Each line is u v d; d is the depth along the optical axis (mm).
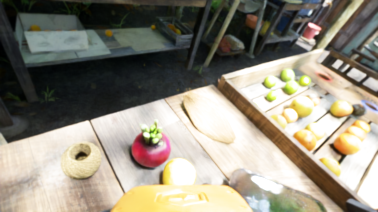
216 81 2260
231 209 121
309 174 526
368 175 632
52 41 1368
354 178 606
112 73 1885
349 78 1609
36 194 340
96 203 352
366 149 728
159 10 3124
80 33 1447
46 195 342
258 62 2929
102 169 397
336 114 816
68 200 345
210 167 468
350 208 379
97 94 1646
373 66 4046
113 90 1728
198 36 2002
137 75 1963
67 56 1465
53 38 1364
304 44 4184
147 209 119
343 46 4321
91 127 462
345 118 849
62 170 351
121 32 1928
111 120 489
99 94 1652
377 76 1449
